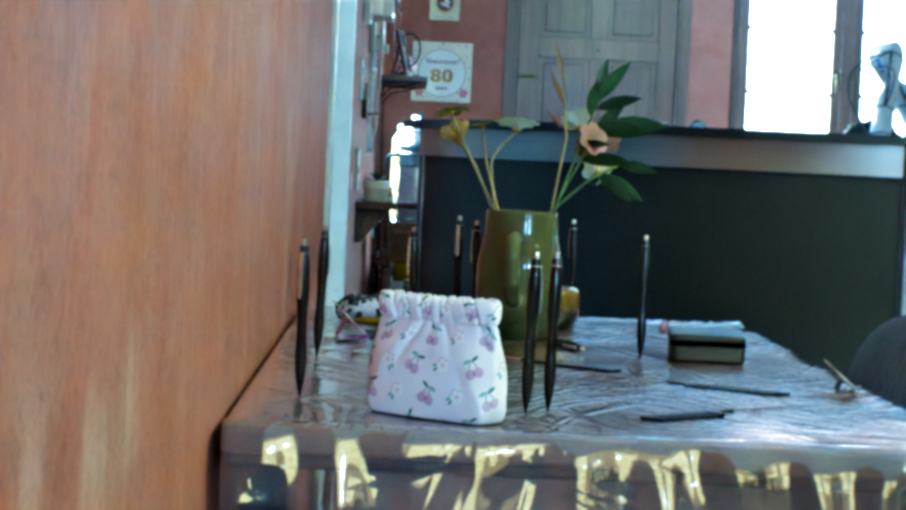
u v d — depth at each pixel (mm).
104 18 1048
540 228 2649
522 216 2643
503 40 11064
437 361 1817
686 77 11077
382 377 1851
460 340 1812
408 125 5105
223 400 1864
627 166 2729
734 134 4315
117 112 1110
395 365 1843
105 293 1096
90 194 1029
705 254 4403
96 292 1064
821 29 11125
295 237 2953
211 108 1631
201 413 1661
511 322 2647
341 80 5024
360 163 6647
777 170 4335
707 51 11085
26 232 860
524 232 2643
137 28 1175
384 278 7642
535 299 1895
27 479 888
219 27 1666
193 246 1541
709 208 4397
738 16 11110
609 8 11077
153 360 1323
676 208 4429
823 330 4337
